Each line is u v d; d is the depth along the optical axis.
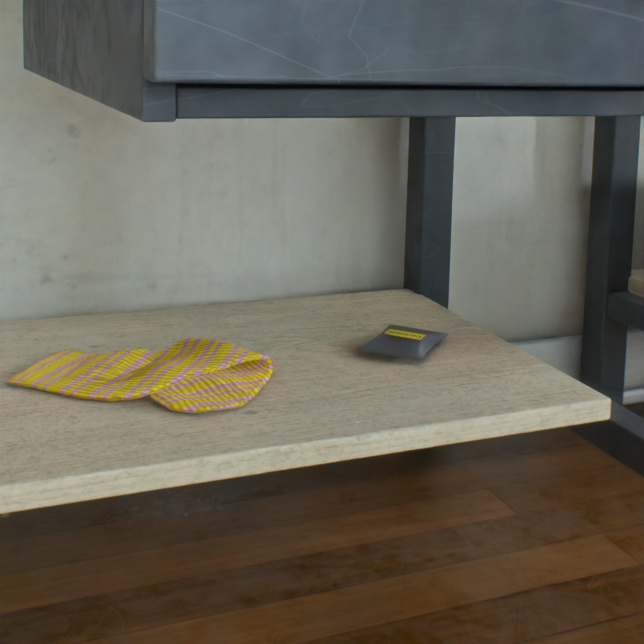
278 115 0.326
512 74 0.336
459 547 0.854
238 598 0.767
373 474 0.996
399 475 0.995
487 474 1.002
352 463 1.021
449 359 0.813
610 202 1.109
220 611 0.749
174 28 0.289
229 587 0.782
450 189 1.024
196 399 0.693
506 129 1.125
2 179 0.915
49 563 0.811
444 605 0.764
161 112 0.309
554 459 1.043
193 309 0.947
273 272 1.033
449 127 1.015
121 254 0.968
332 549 0.845
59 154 0.933
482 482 0.983
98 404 0.693
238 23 0.296
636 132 1.111
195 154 0.985
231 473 0.617
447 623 0.740
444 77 0.326
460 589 0.787
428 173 1.012
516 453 1.056
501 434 0.695
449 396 0.726
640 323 1.070
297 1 0.302
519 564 0.828
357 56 0.313
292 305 0.970
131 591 0.773
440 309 0.969
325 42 0.308
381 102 0.340
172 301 0.994
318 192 1.043
